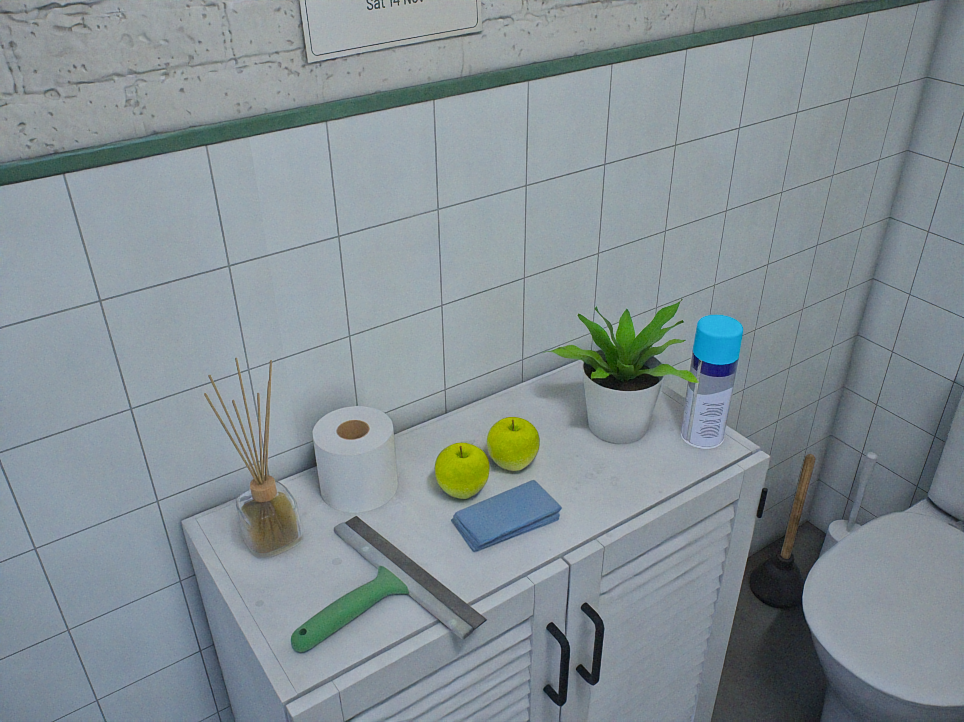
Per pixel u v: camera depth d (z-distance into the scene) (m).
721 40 1.332
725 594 1.392
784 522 2.286
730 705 1.888
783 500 2.221
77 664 1.174
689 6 1.279
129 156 0.908
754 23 1.359
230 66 0.938
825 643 1.478
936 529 1.693
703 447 1.273
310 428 1.220
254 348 1.107
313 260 1.098
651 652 1.338
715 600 1.386
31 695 1.154
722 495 1.233
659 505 1.176
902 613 1.517
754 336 1.782
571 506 1.173
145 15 0.867
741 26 1.344
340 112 1.023
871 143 1.706
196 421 1.107
